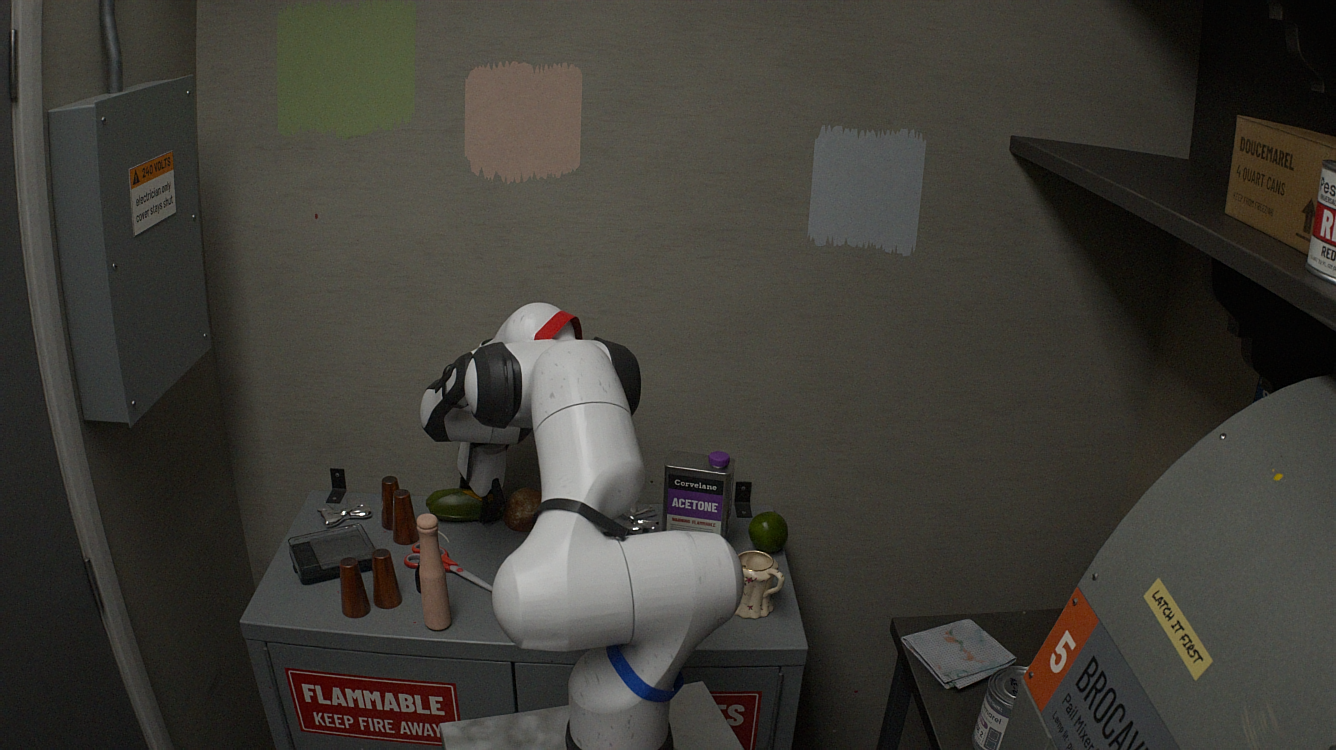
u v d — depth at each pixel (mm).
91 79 1148
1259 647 675
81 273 1124
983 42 1591
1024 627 1726
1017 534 1972
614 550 939
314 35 1521
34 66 966
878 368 1812
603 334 1758
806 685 2089
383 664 1457
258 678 1464
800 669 1497
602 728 973
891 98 1624
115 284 1150
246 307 1697
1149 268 1764
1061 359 1826
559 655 1459
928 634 1687
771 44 1581
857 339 1788
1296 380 1241
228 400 1764
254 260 1665
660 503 1893
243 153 1589
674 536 970
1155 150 1675
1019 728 987
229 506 1800
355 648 1441
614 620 914
